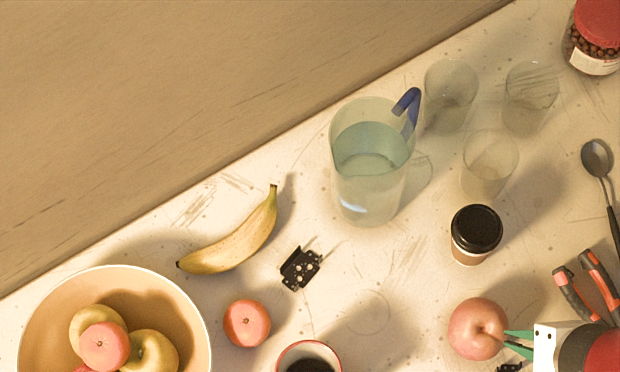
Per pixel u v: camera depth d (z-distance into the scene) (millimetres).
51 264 1494
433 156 1528
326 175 1521
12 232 1346
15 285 1483
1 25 985
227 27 1231
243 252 1451
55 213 1372
